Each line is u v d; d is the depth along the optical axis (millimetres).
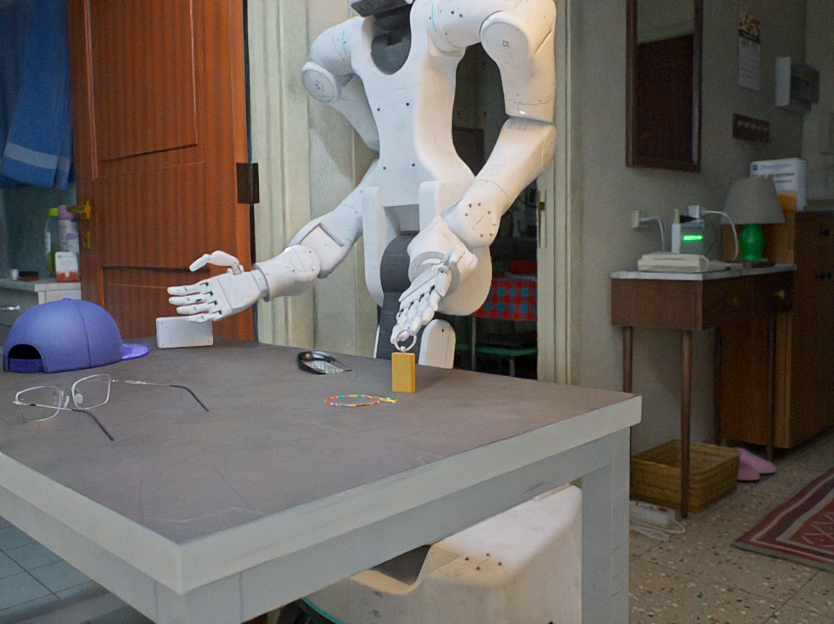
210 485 617
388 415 853
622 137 2600
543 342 2468
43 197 2763
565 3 2330
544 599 1340
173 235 1861
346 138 1747
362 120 1617
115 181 2044
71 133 2428
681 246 2656
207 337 1456
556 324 2428
